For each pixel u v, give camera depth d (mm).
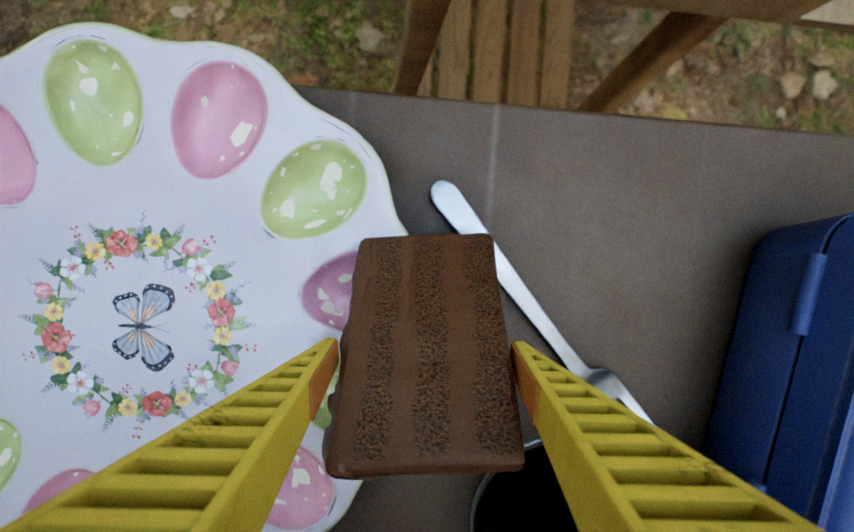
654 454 89
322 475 206
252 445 85
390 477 223
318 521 202
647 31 1083
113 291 184
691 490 74
